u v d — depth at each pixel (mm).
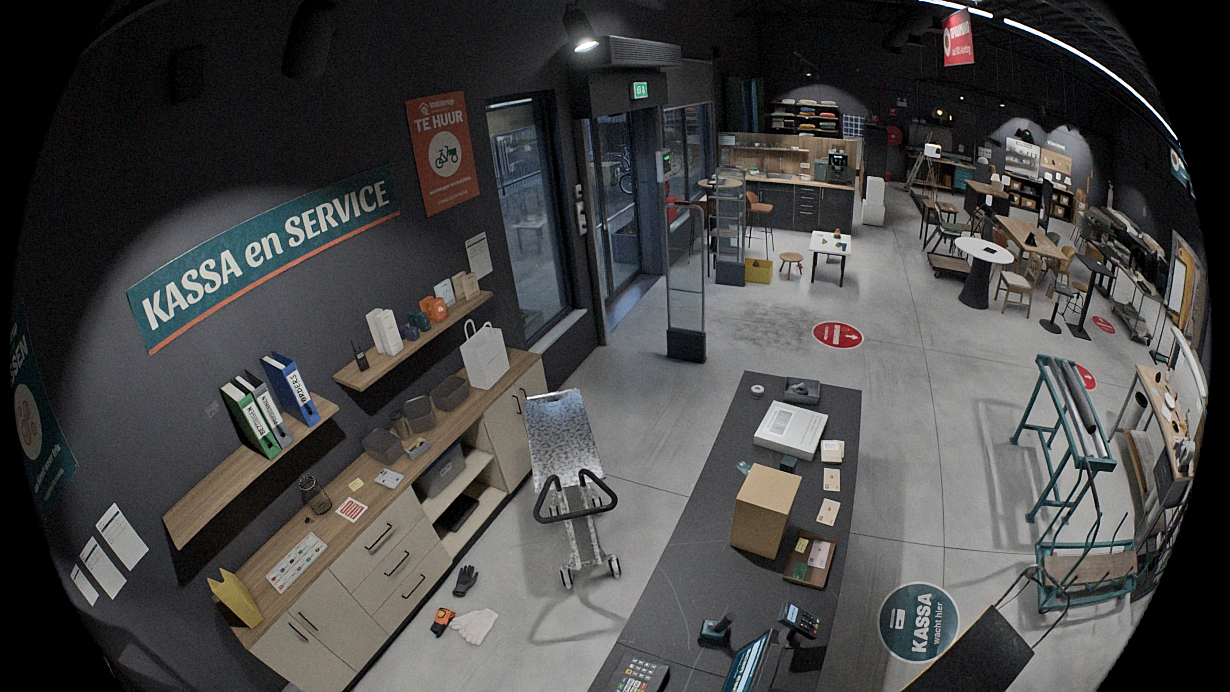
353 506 2087
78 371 871
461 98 2686
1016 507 2404
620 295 6018
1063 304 4743
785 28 10450
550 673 2094
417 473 2301
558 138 3781
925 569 2263
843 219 7134
